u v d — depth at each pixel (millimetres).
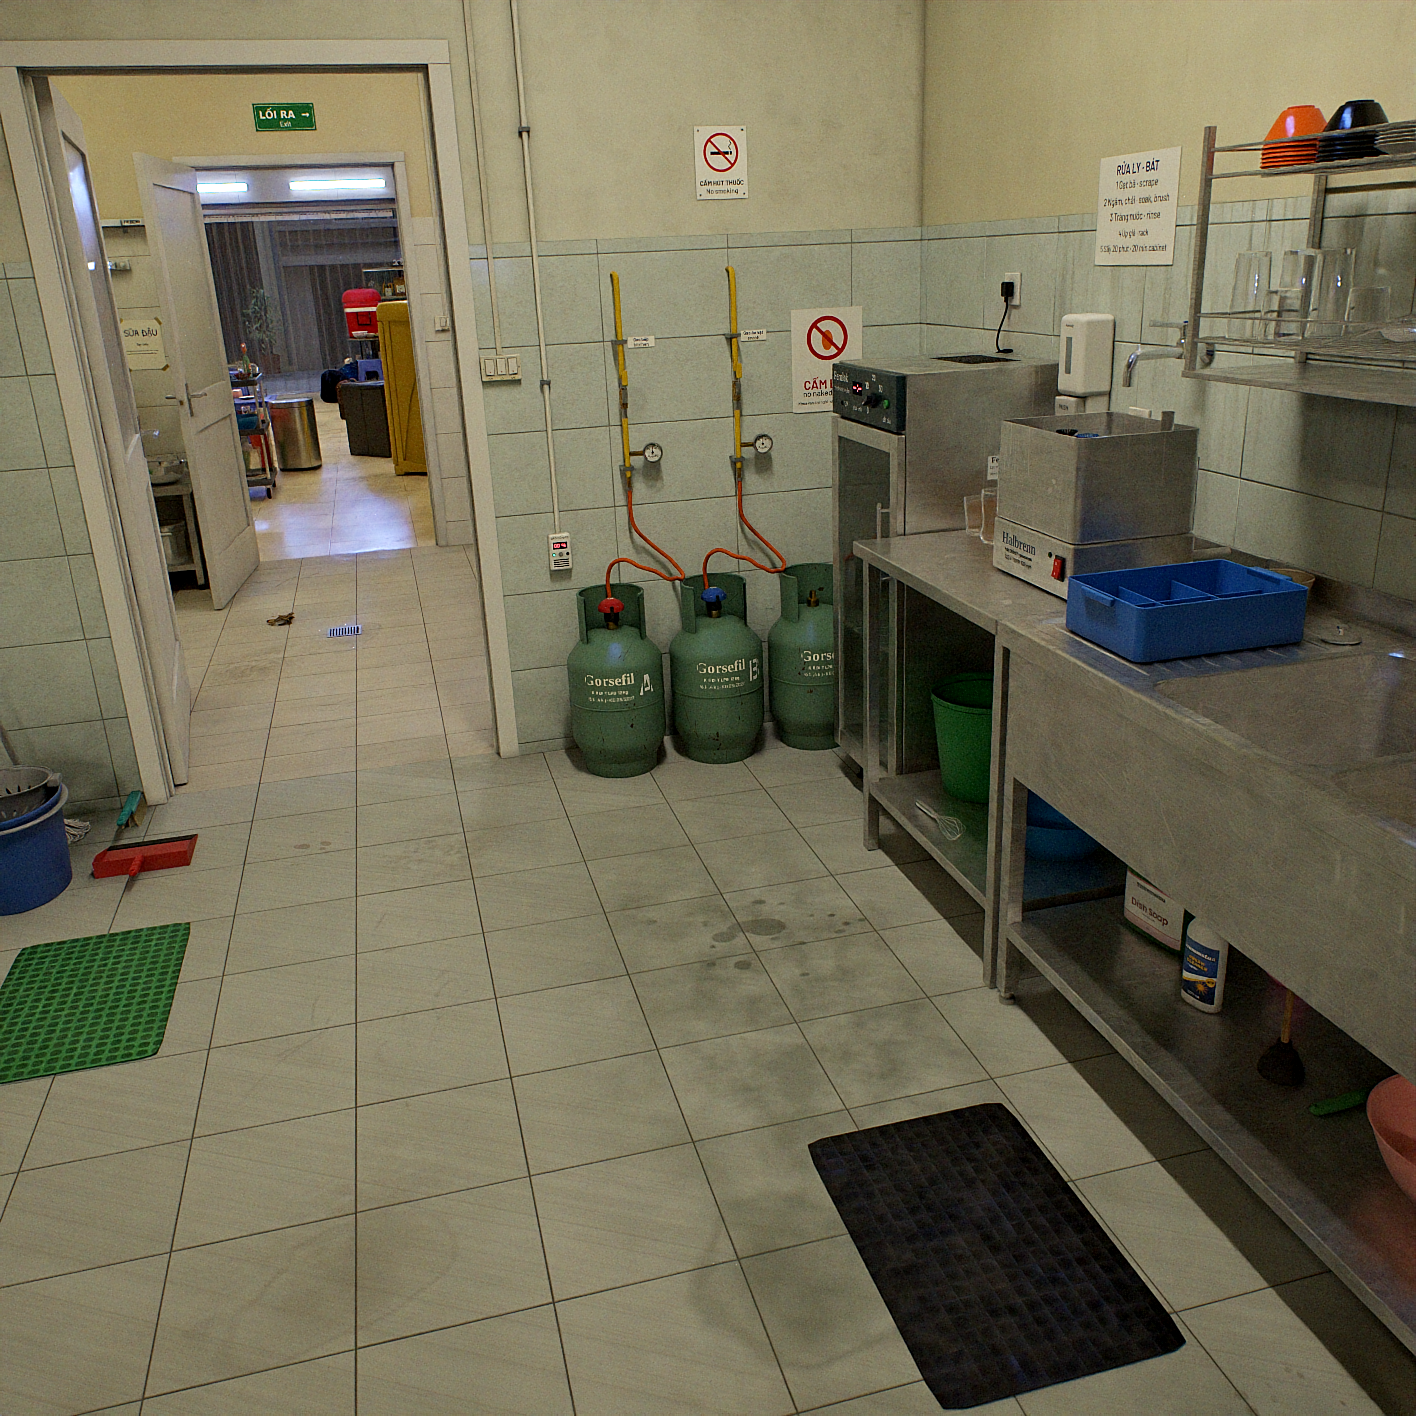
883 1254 2039
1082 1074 2467
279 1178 2278
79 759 3825
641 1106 2429
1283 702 2143
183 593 6539
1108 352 3023
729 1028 2662
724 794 3822
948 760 3209
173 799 3958
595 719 3879
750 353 3962
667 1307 1962
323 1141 2370
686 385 3942
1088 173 3046
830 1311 1941
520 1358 1882
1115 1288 1953
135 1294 2032
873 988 2784
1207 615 2168
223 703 4827
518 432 3855
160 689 3943
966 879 2824
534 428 3863
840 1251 2057
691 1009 2735
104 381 3631
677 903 3187
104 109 6259
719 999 2767
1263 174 2267
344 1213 2187
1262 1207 2111
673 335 3882
